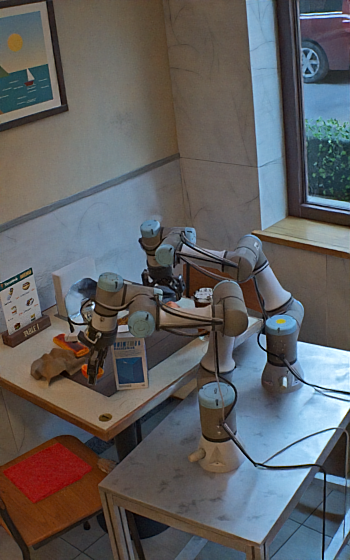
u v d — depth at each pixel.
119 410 1.895
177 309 1.643
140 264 2.866
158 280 2.249
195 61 2.646
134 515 2.538
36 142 2.335
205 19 2.534
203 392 1.714
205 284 2.746
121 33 2.510
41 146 2.355
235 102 2.601
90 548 2.424
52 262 2.508
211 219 2.921
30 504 2.012
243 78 2.532
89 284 2.454
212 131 2.731
